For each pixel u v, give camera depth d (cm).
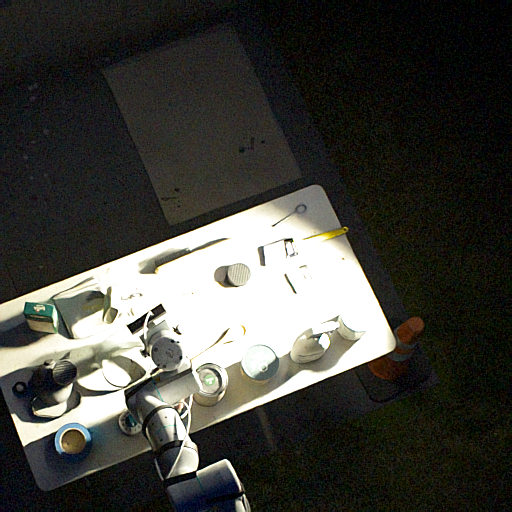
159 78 440.2
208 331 335.6
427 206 427.1
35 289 416.8
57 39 420.3
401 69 442.7
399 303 416.7
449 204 428.0
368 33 447.2
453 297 418.1
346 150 434.0
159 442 280.0
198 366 319.8
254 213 345.9
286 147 432.5
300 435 403.0
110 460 324.9
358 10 449.5
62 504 395.5
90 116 436.0
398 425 405.1
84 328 334.8
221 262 341.5
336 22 449.0
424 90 441.2
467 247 423.7
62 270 418.9
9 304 337.2
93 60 442.5
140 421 292.3
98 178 429.0
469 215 426.9
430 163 430.9
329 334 315.7
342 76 442.5
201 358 333.3
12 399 329.4
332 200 427.5
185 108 436.9
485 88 441.7
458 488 399.2
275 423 404.1
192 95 438.4
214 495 268.0
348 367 333.0
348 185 428.6
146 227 423.8
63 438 326.5
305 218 345.6
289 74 441.7
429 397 408.0
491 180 431.2
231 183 428.2
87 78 440.3
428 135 436.0
